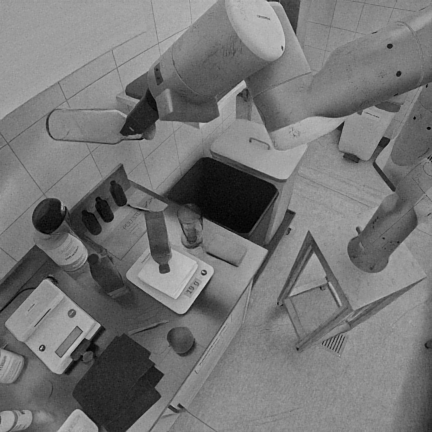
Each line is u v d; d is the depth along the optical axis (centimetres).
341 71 35.7
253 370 146.1
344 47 36.2
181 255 83.7
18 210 74.4
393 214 71.0
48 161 76.6
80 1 34.6
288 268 180.2
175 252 84.3
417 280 87.6
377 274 90.3
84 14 36.0
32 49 32.5
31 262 83.9
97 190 97.1
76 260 84.2
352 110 38.7
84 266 87.9
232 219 159.5
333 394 135.0
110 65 79.3
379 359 142.8
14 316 68.6
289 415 131.2
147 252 87.7
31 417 62.1
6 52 30.2
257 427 129.1
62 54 36.3
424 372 136.2
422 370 136.9
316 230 102.1
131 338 74.3
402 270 90.2
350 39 194.7
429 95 49.7
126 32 43.4
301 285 173.0
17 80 32.8
